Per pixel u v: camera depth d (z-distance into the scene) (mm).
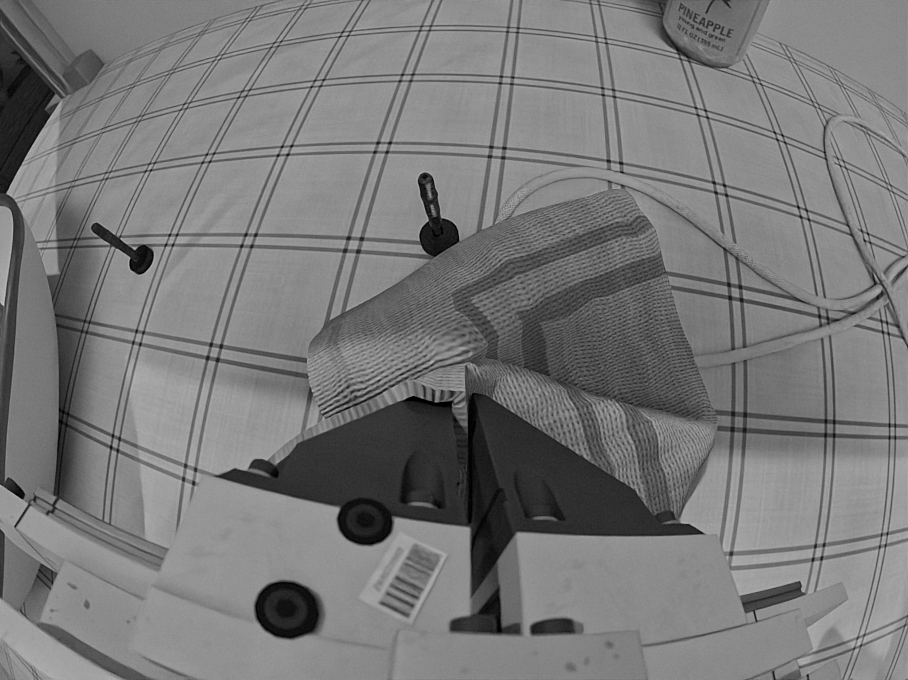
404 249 188
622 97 206
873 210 171
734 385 156
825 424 144
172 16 279
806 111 197
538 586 53
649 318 145
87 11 233
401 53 232
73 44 272
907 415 135
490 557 71
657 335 146
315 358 133
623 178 183
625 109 203
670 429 126
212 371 182
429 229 182
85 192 240
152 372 185
